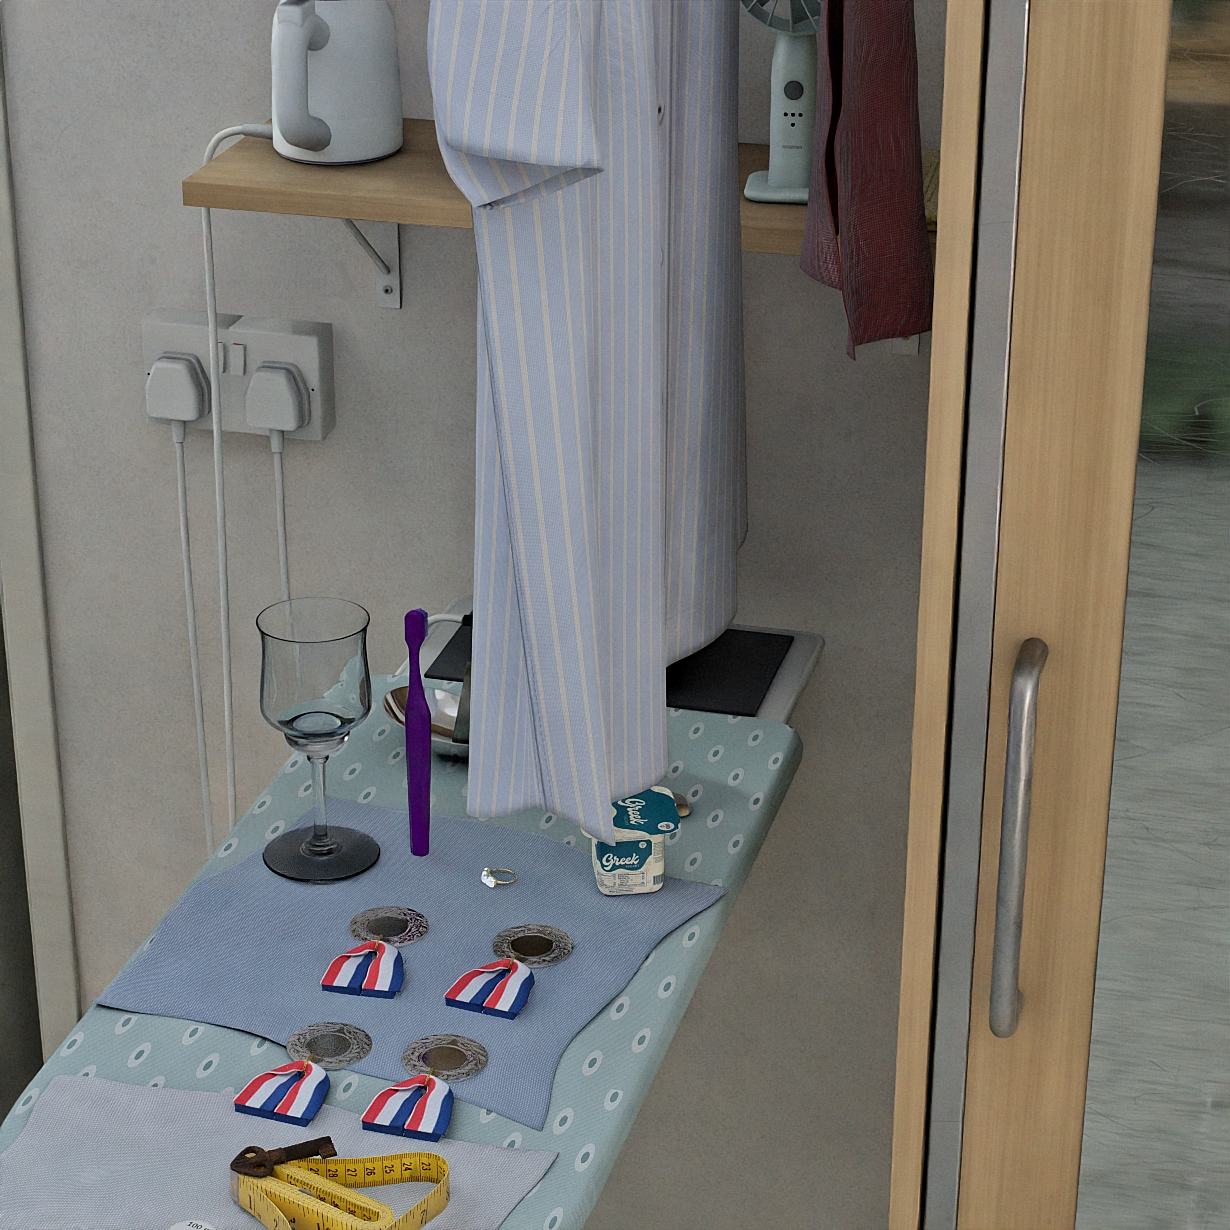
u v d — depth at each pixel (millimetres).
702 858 1951
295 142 2070
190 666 2486
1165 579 1590
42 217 2354
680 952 1844
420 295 2296
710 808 2014
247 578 2438
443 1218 1593
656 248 1606
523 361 1481
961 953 1714
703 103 1739
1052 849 1674
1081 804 1658
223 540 2302
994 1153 1765
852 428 2247
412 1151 1649
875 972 2432
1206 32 1468
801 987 2457
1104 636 1614
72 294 2374
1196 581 1585
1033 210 1529
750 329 2236
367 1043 1746
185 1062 1731
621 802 1909
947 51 1499
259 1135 1663
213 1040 1752
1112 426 1565
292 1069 1710
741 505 1972
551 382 1489
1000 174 1524
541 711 1562
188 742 2517
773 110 2033
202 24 2252
